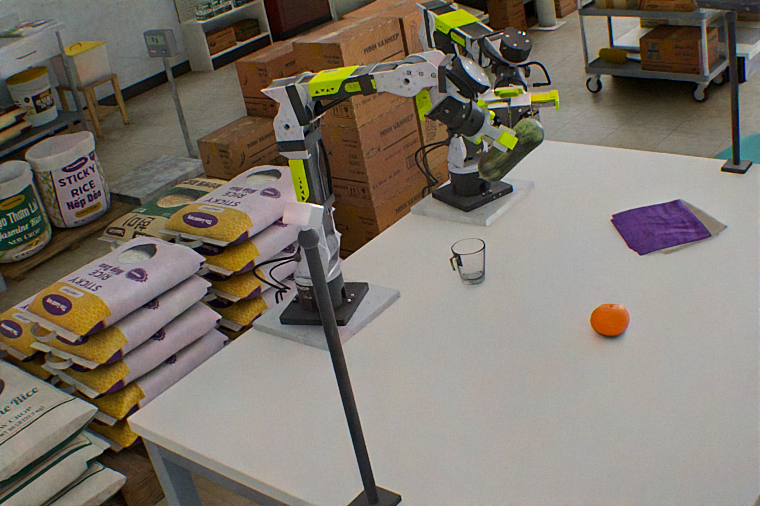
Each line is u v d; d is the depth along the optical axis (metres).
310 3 8.136
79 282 2.869
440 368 1.653
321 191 1.771
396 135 3.467
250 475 1.484
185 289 2.975
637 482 1.299
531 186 2.235
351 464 1.463
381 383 1.646
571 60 6.080
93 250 4.756
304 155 1.700
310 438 1.543
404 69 1.553
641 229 1.935
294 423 1.588
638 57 5.413
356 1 6.636
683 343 1.573
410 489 1.385
